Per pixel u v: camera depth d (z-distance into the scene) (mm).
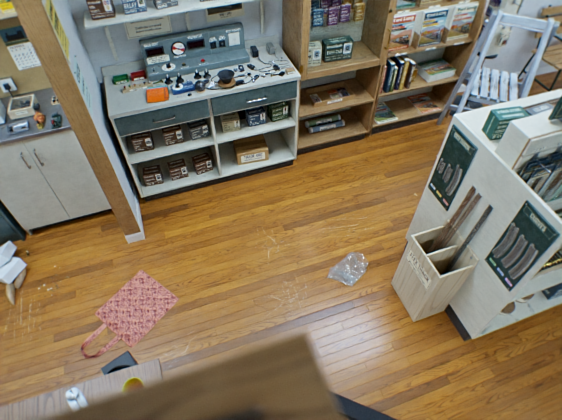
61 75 1951
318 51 2977
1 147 2444
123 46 2745
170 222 3133
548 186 1872
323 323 2597
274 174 3450
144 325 2590
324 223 3111
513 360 2423
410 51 3193
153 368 1679
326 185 3363
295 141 3284
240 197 3289
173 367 2427
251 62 2918
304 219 3138
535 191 1863
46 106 2618
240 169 3341
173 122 2746
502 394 2299
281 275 2825
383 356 2455
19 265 2781
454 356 2447
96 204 3037
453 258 2321
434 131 3789
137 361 2451
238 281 2799
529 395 2292
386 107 3840
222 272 2846
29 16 1717
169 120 2724
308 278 2808
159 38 2732
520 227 1815
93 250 2974
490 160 1903
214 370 344
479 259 2164
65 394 1612
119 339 2533
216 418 319
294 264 2881
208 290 2757
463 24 3230
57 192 2835
